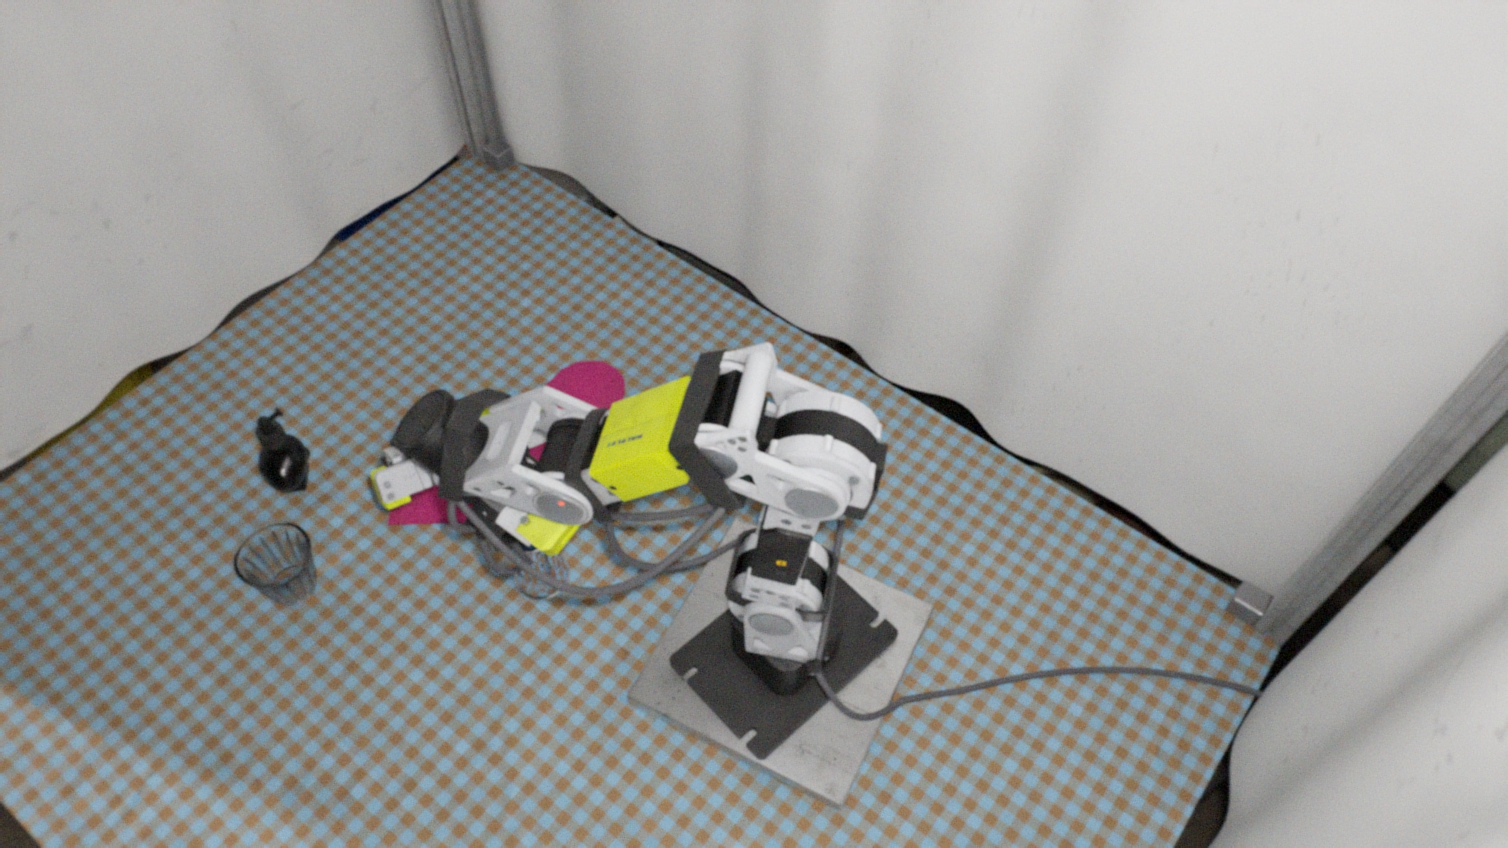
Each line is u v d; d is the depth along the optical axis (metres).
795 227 1.178
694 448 0.722
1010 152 0.956
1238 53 0.763
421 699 1.023
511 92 1.360
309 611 1.073
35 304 1.095
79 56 1.000
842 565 1.094
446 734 1.004
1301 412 0.925
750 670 1.018
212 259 1.238
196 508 1.137
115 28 1.018
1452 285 0.771
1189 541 1.117
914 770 0.993
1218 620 1.085
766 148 1.132
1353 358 0.860
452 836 0.952
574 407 0.846
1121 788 0.987
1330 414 0.909
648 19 1.117
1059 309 1.013
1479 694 0.504
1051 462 1.181
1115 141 0.859
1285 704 0.916
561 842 0.951
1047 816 0.972
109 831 0.949
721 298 1.320
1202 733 1.018
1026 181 0.968
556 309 1.305
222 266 1.255
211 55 1.096
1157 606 1.093
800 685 1.002
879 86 0.994
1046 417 1.130
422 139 1.393
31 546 1.108
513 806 0.968
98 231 1.105
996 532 1.139
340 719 1.011
